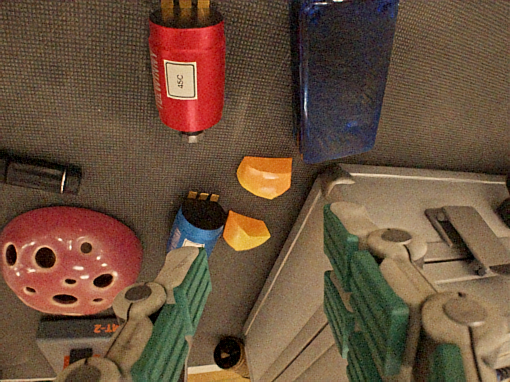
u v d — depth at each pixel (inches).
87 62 6.37
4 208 8.51
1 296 11.40
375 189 9.48
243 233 10.41
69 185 7.76
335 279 4.45
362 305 2.96
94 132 7.56
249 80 7.51
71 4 5.53
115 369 2.62
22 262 8.20
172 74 5.65
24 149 7.41
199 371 22.82
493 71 8.73
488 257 7.74
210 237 9.25
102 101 7.06
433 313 2.23
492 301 7.48
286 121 8.57
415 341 2.51
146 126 7.78
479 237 8.22
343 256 3.62
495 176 12.05
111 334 13.25
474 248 7.86
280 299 12.75
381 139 9.78
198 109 6.21
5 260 8.40
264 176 8.87
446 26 7.44
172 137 8.17
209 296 14.50
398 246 3.13
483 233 8.40
